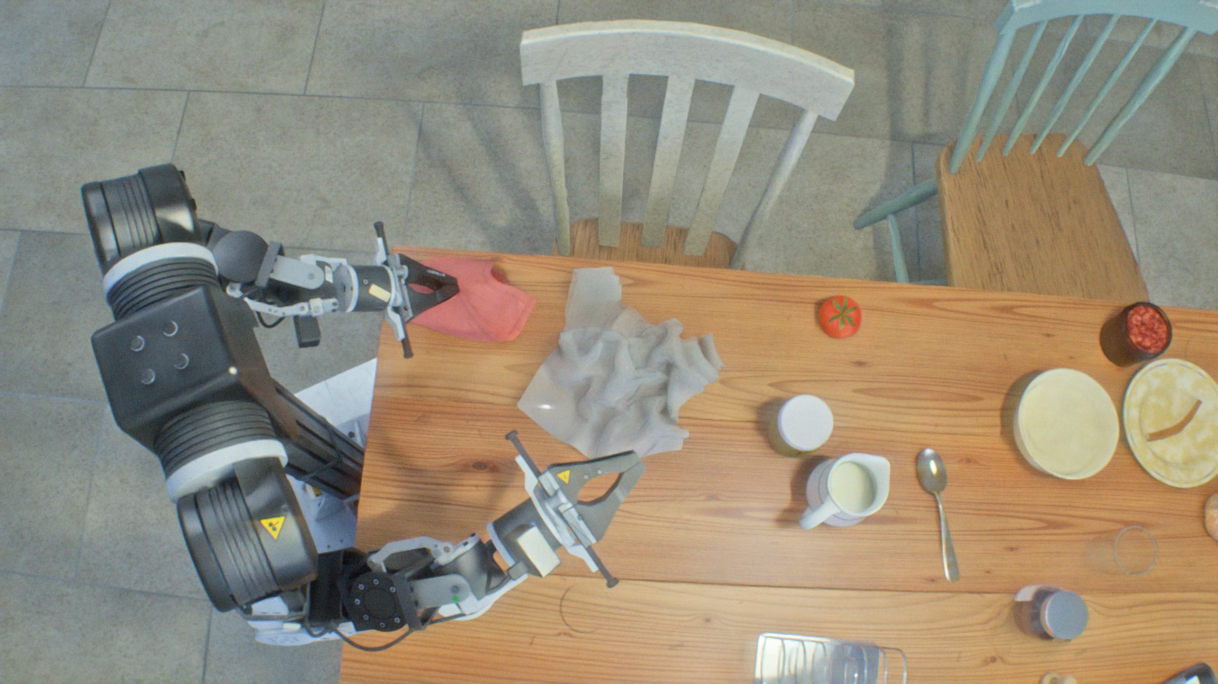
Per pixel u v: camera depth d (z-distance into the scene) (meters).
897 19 2.296
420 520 1.133
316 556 0.718
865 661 0.992
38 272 1.988
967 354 1.231
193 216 0.774
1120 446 1.202
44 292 1.974
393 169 2.102
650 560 1.132
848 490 1.118
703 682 1.091
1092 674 1.109
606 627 1.105
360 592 0.835
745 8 2.280
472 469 1.155
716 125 2.175
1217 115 2.275
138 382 0.685
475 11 2.240
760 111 2.192
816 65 1.100
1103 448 1.149
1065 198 1.660
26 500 1.834
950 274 1.609
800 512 1.158
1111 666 1.112
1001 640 1.119
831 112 1.169
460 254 1.239
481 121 2.149
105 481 1.858
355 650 1.082
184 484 0.687
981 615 1.128
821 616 1.120
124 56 2.164
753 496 1.161
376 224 1.118
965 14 2.315
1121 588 1.144
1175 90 2.289
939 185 1.669
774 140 2.171
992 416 1.207
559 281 1.234
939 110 2.221
